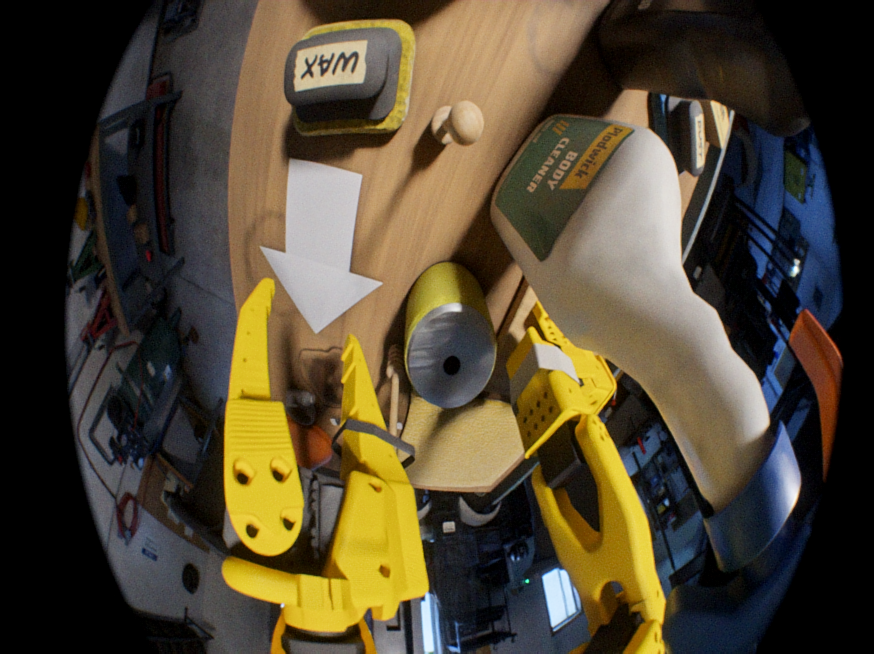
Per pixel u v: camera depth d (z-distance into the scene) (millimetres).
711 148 127
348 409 90
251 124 104
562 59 117
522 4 95
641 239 59
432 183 165
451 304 157
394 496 68
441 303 157
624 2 63
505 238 143
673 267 51
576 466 120
